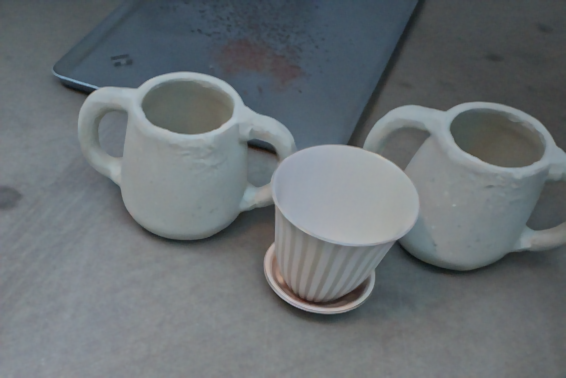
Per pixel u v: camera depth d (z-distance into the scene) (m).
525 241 0.869
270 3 1.330
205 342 0.813
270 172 1.016
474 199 0.787
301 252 0.743
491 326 0.848
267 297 0.862
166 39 1.233
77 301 0.844
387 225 0.792
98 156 0.906
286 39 1.251
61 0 1.311
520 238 0.869
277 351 0.809
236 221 0.946
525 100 1.166
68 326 0.819
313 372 0.793
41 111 1.086
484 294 0.881
